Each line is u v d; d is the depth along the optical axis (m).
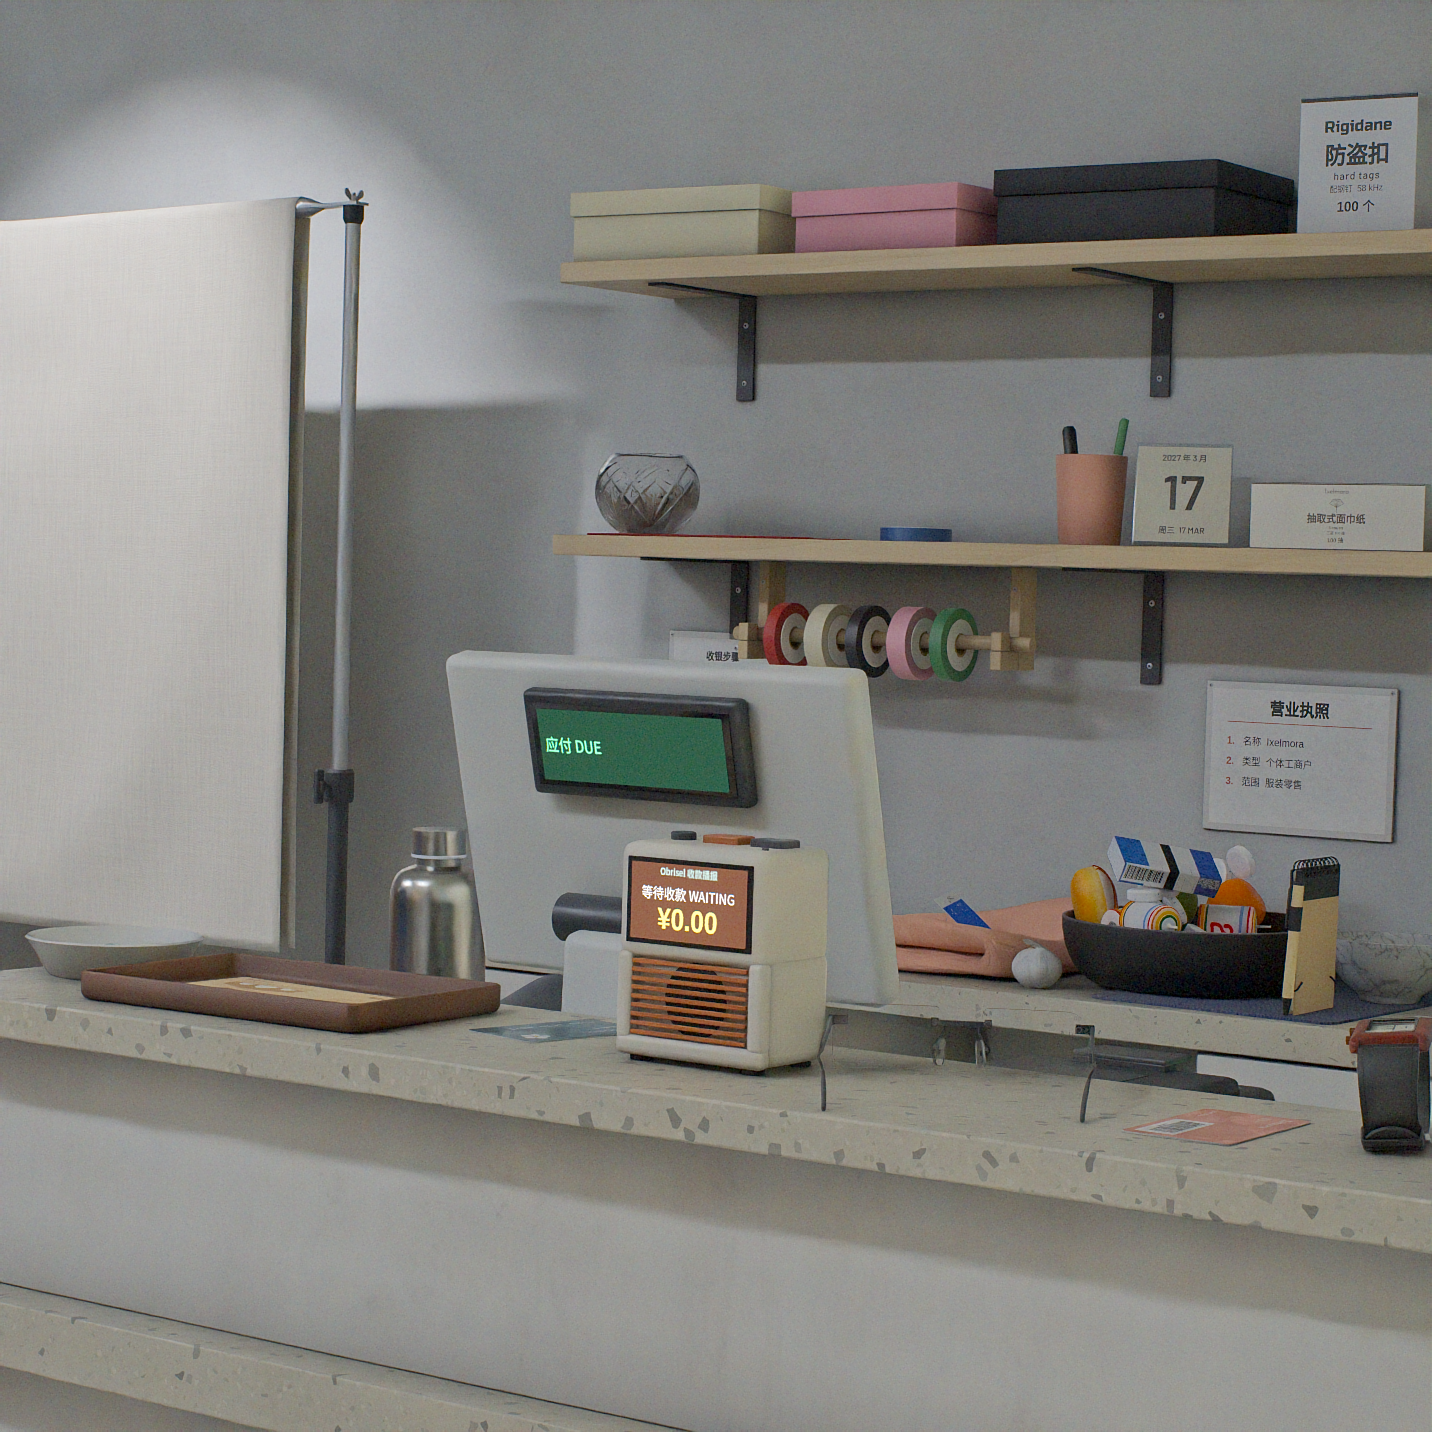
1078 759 3.761
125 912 4.223
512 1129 1.657
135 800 4.195
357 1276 1.719
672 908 1.635
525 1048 1.688
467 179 4.269
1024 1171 1.441
